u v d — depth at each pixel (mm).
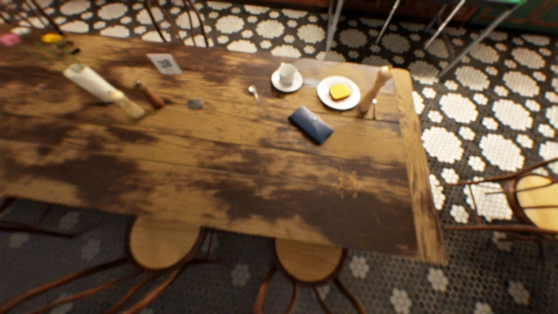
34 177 633
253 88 823
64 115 742
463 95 1833
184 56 903
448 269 1194
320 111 780
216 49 930
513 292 1149
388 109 793
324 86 821
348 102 788
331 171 667
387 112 786
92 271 664
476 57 2079
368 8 2212
